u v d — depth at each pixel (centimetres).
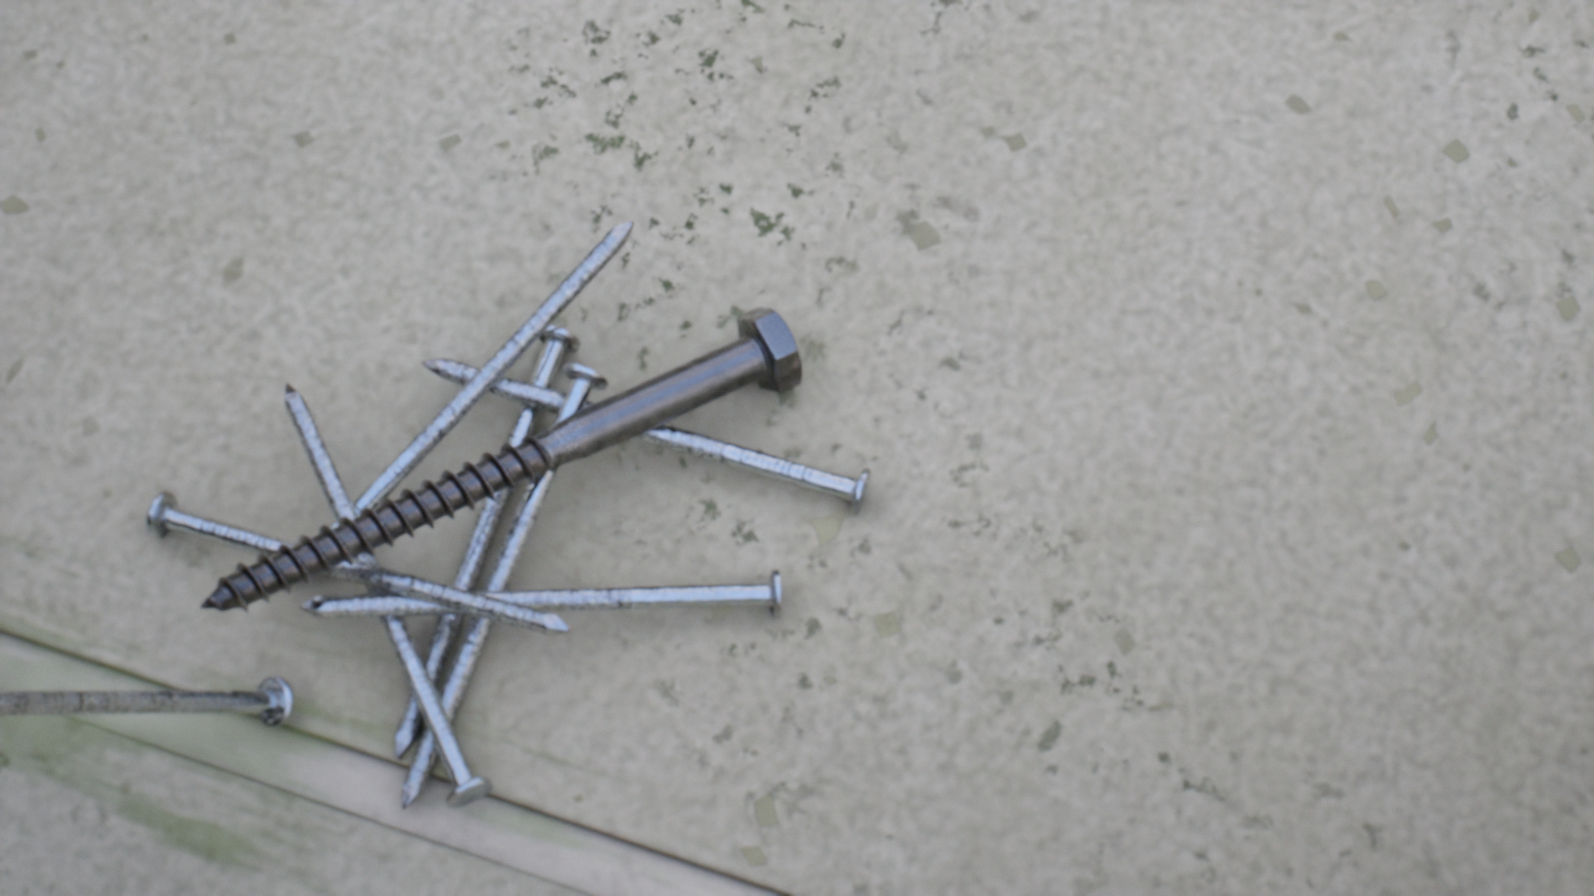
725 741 65.7
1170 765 65.2
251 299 70.2
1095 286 69.7
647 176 71.2
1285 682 65.9
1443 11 72.3
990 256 70.1
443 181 71.3
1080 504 67.6
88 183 71.6
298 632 67.0
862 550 67.4
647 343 69.5
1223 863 64.3
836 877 64.5
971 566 67.1
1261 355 68.9
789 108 71.8
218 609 64.8
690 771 65.5
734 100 71.9
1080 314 69.5
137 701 63.2
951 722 65.7
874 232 70.4
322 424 68.9
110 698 62.8
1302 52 72.0
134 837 65.3
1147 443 68.2
